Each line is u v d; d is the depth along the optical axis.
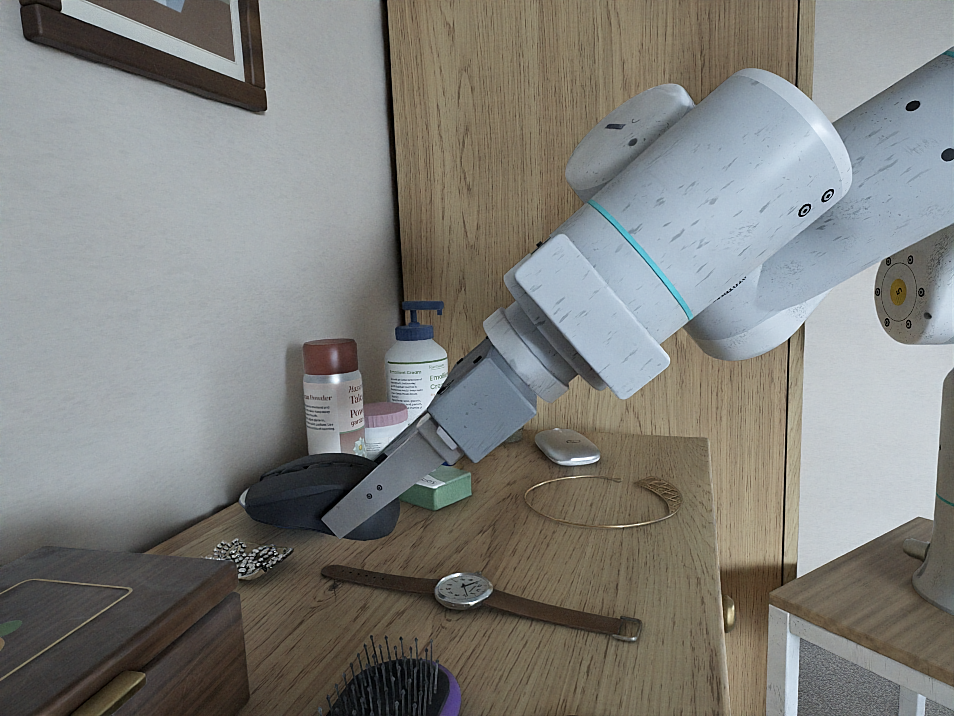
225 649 0.325
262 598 0.453
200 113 0.625
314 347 0.655
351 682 0.328
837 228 0.443
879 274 0.757
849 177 0.358
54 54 0.482
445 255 0.986
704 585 0.445
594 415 0.949
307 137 0.798
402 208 0.997
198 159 0.623
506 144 0.931
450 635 0.398
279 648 0.392
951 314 0.669
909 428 1.674
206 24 0.621
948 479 0.748
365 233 0.940
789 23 0.797
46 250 0.478
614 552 0.500
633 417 0.931
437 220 0.982
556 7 0.881
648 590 0.442
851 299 1.672
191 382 0.617
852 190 0.431
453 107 0.948
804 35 0.795
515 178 0.934
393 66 0.967
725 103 0.361
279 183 0.745
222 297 0.656
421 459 0.400
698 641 0.381
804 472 1.771
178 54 0.588
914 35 1.546
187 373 0.612
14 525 0.457
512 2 0.899
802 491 1.780
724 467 0.901
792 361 0.855
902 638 0.695
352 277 0.905
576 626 0.399
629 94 0.868
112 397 0.533
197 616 0.304
